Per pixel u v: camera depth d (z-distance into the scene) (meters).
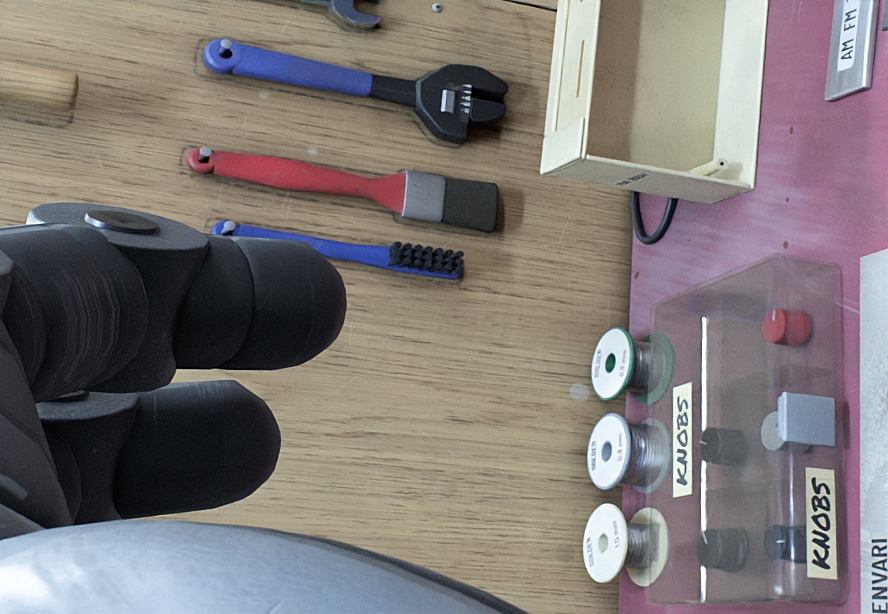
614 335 0.906
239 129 0.899
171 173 0.876
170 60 0.895
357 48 0.944
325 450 0.864
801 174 0.797
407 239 0.920
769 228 0.817
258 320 0.130
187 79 0.896
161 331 0.125
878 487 0.660
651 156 0.873
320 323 0.134
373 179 0.911
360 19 0.938
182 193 0.875
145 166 0.872
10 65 0.820
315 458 0.860
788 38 0.836
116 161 0.866
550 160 0.837
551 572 0.894
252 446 0.144
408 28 0.961
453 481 0.887
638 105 0.876
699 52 0.897
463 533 0.881
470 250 0.933
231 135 0.896
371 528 0.861
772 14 0.858
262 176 0.885
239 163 0.882
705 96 0.893
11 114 0.851
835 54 0.779
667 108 0.883
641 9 0.888
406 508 0.872
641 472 0.874
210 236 0.132
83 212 0.128
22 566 0.054
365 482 0.867
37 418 0.086
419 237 0.923
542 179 0.966
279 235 0.882
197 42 0.905
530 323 0.935
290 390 0.866
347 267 0.900
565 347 0.939
